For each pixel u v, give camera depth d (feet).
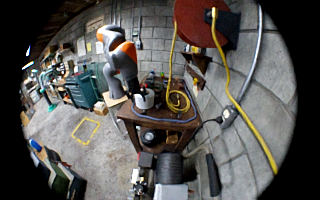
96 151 3.134
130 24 3.140
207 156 0.713
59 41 2.925
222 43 0.797
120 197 1.618
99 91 6.083
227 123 0.881
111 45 1.147
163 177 0.855
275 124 0.215
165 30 3.283
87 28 2.947
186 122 1.767
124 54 1.067
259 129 0.402
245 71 0.655
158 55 4.143
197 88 2.408
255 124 0.472
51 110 4.175
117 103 2.837
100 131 4.223
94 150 3.141
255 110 0.503
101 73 5.078
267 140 0.262
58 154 1.795
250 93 0.595
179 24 0.773
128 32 3.427
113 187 1.923
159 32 3.378
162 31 3.331
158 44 3.779
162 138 3.688
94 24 2.872
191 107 2.230
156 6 2.467
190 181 1.472
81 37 3.257
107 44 1.207
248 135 0.535
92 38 3.474
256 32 0.298
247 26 0.383
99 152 3.143
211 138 1.317
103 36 1.215
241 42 0.607
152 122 1.733
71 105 5.638
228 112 0.850
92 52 4.090
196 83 2.374
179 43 3.616
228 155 0.750
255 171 0.238
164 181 0.806
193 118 1.828
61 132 3.120
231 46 0.825
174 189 0.589
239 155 0.571
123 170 2.712
